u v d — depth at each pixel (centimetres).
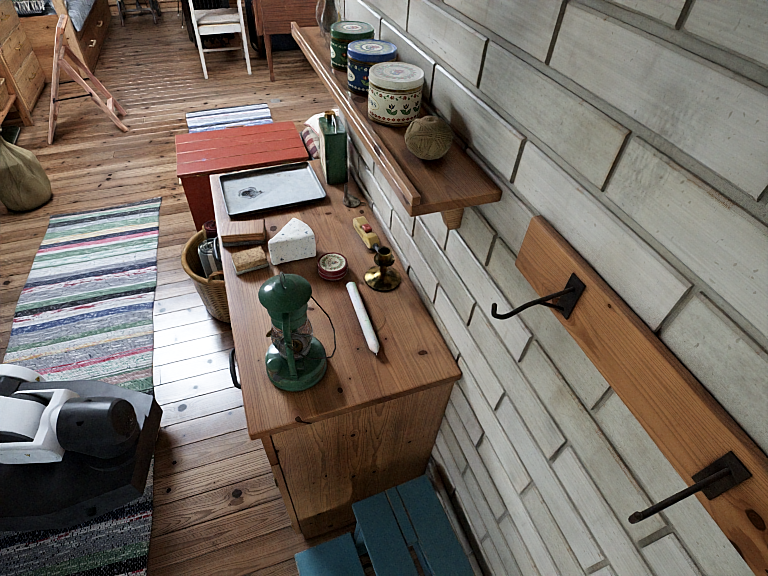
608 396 48.3
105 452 124.6
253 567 127.0
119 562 125.1
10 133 291.4
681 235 35.2
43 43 340.5
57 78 273.7
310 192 122.8
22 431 117.9
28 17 325.3
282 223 113.1
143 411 141.2
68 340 179.0
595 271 46.3
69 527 130.6
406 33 77.1
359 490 116.4
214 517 136.0
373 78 65.9
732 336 32.8
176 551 128.6
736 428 33.1
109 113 291.6
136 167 273.1
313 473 97.6
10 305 191.0
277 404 77.6
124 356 175.1
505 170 56.8
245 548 130.4
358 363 84.4
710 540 38.1
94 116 319.9
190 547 129.6
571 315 48.1
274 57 418.1
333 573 107.3
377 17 86.5
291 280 68.1
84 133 301.4
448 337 87.6
